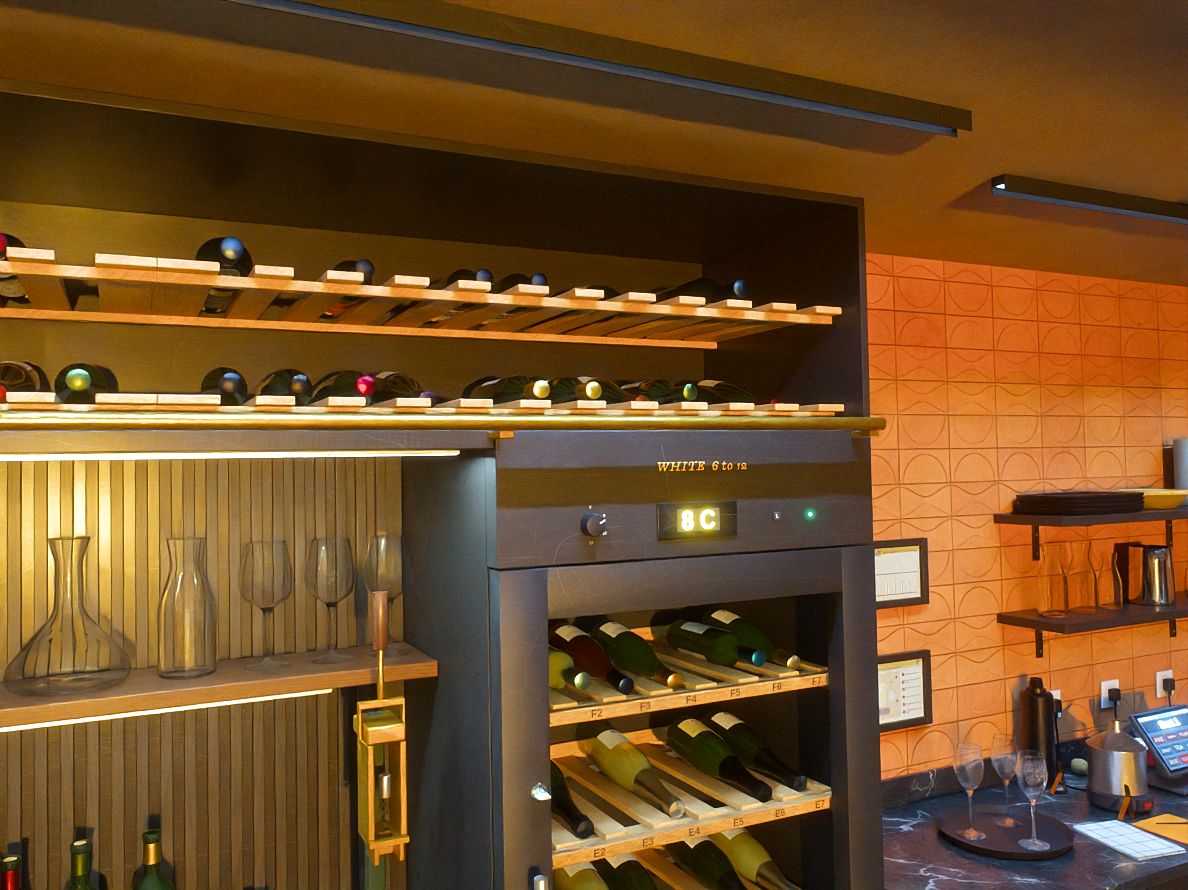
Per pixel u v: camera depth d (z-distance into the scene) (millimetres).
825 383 2008
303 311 1802
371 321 2055
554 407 1776
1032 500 2843
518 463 1573
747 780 1927
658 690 1770
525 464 1579
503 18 1244
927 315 2804
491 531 1574
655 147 1778
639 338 2347
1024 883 2171
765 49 1366
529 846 1553
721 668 1949
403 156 1559
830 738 1893
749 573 1764
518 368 2202
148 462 1852
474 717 1653
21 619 1744
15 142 1459
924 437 2781
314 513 1982
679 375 2395
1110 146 1823
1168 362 3298
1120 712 3119
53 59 1354
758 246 2217
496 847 1563
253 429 1336
